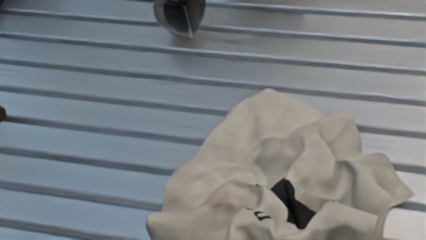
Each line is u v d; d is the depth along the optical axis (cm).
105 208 79.5
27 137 88.0
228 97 87.6
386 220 73.6
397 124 81.4
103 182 81.9
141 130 86.1
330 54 89.9
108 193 80.8
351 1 95.6
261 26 95.0
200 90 89.0
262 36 93.7
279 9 97.3
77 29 99.8
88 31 99.2
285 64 89.9
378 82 85.8
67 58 96.2
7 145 87.6
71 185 82.2
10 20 103.0
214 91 88.6
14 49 98.8
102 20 101.1
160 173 82.8
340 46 90.5
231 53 92.6
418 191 75.3
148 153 83.7
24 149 86.9
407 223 73.1
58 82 93.5
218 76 90.2
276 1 97.7
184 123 85.9
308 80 87.6
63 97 92.8
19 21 102.6
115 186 81.3
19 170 84.8
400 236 72.3
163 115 87.2
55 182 82.9
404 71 87.0
